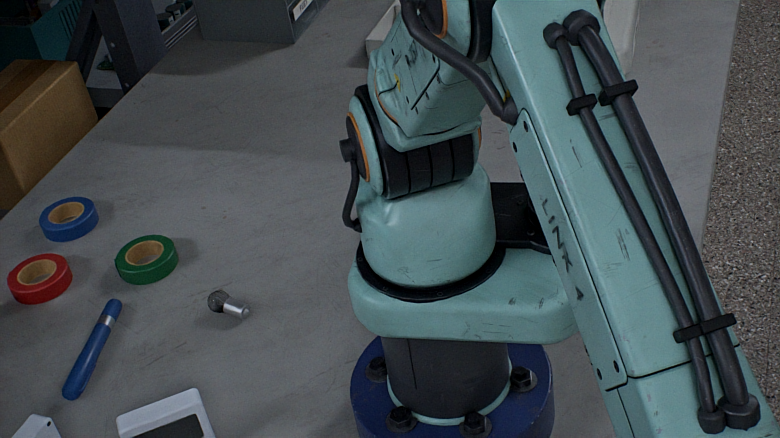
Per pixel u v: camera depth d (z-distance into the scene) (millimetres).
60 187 1218
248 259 1055
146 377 935
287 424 864
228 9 1438
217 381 918
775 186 2264
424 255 679
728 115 2513
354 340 936
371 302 703
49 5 1885
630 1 1297
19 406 928
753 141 2411
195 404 809
